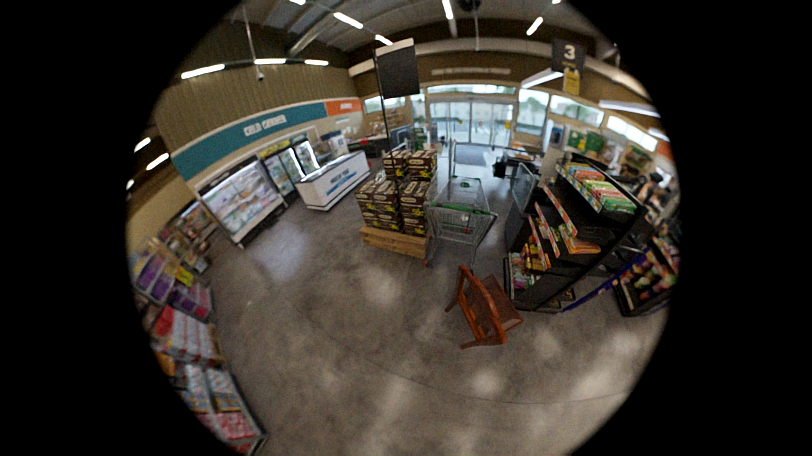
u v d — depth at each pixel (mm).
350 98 5770
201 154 1446
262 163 2874
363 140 5576
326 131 5247
